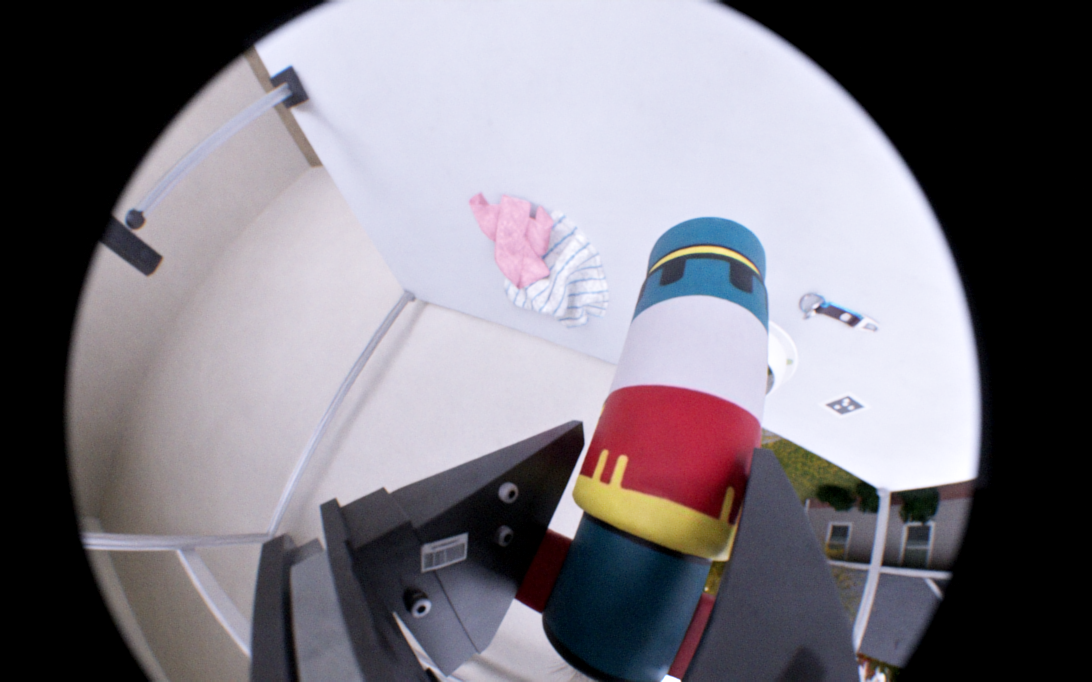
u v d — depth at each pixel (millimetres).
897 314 166
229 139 720
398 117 239
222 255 1051
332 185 1099
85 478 536
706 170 188
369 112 235
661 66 123
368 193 386
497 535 77
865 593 355
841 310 216
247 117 170
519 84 178
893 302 162
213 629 481
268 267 920
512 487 77
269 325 798
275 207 1128
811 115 94
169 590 513
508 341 690
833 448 432
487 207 336
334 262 862
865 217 127
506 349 683
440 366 682
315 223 981
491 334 701
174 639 453
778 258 222
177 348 855
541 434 100
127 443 726
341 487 601
